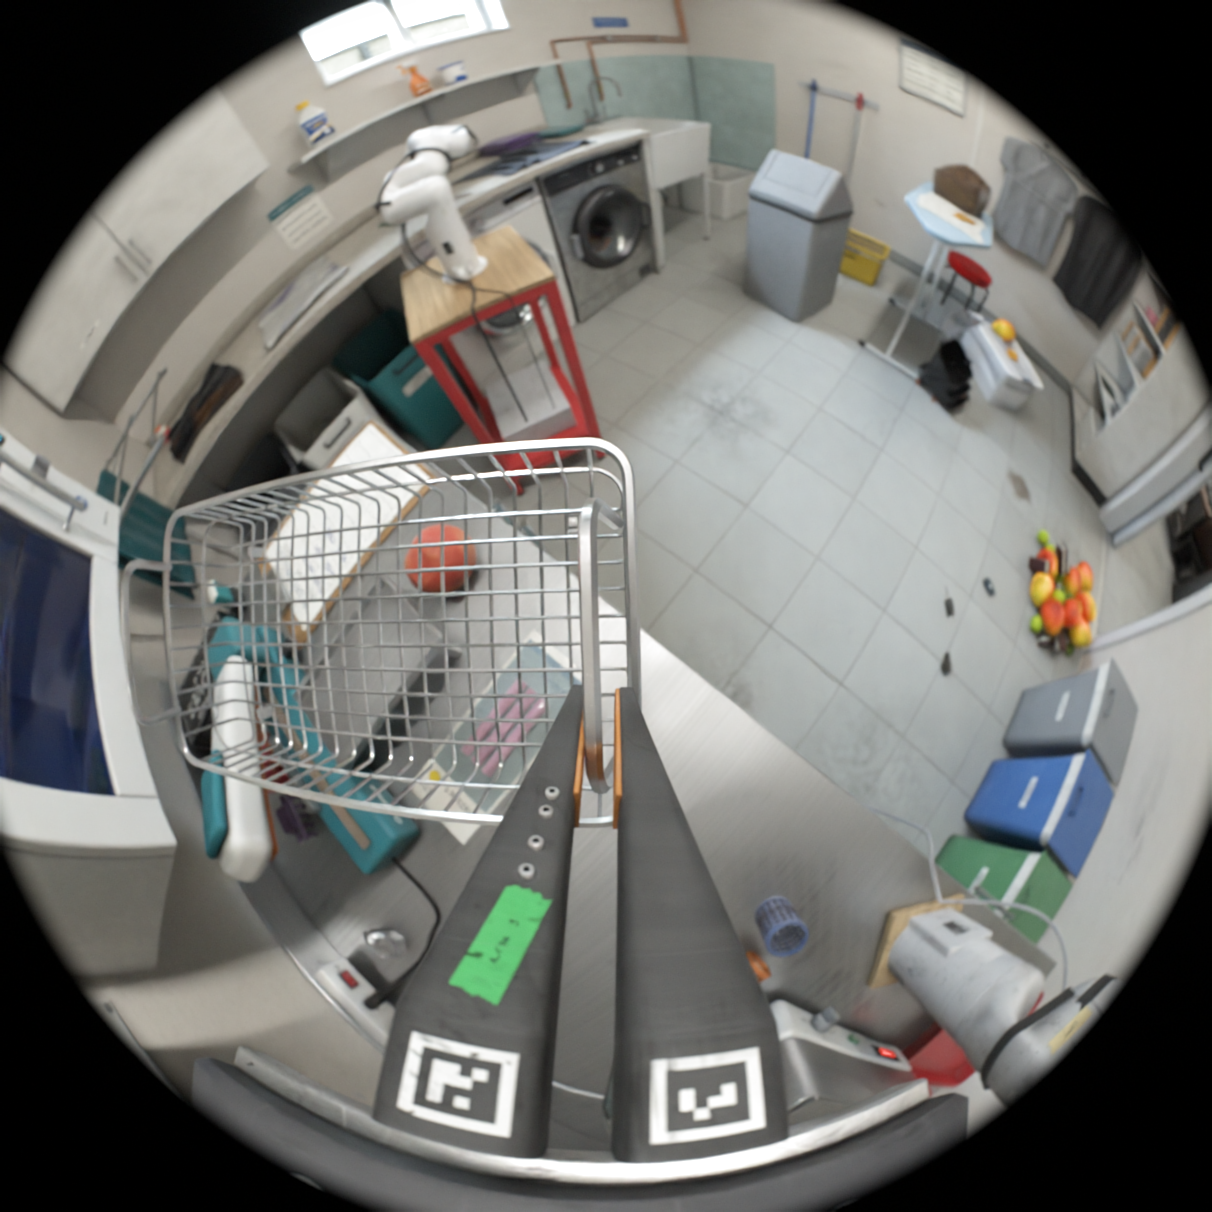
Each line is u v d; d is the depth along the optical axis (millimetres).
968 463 1298
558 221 1211
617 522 121
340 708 401
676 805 77
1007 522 1204
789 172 937
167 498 744
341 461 575
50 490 120
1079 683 697
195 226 387
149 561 112
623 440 1553
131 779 137
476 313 800
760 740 387
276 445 1344
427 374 1364
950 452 1325
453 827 407
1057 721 739
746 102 1127
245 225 646
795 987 298
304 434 1430
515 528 176
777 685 1240
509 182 894
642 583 1395
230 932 263
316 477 127
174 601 659
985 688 1083
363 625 421
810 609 1281
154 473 839
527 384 1392
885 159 993
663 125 1207
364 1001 304
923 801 1039
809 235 1109
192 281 634
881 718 1150
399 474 540
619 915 58
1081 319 750
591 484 174
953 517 1260
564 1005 332
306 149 551
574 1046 310
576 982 341
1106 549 1025
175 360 794
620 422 1579
